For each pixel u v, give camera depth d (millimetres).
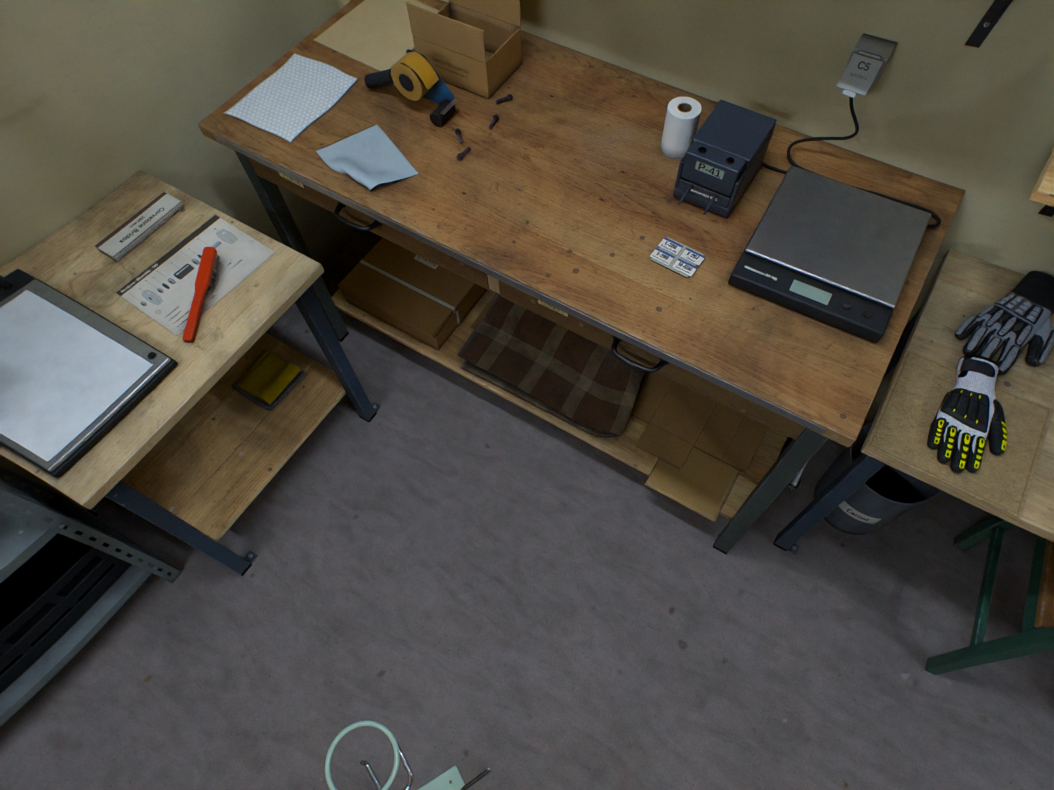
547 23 1645
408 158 1479
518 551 1968
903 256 1274
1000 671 1810
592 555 1961
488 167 1465
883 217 1322
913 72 1302
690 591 1910
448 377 2258
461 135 1514
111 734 1750
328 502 2046
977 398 1302
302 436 1955
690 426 1981
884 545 1972
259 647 1844
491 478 2080
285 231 1842
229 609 1894
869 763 1705
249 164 1636
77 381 1346
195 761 1716
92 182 1599
